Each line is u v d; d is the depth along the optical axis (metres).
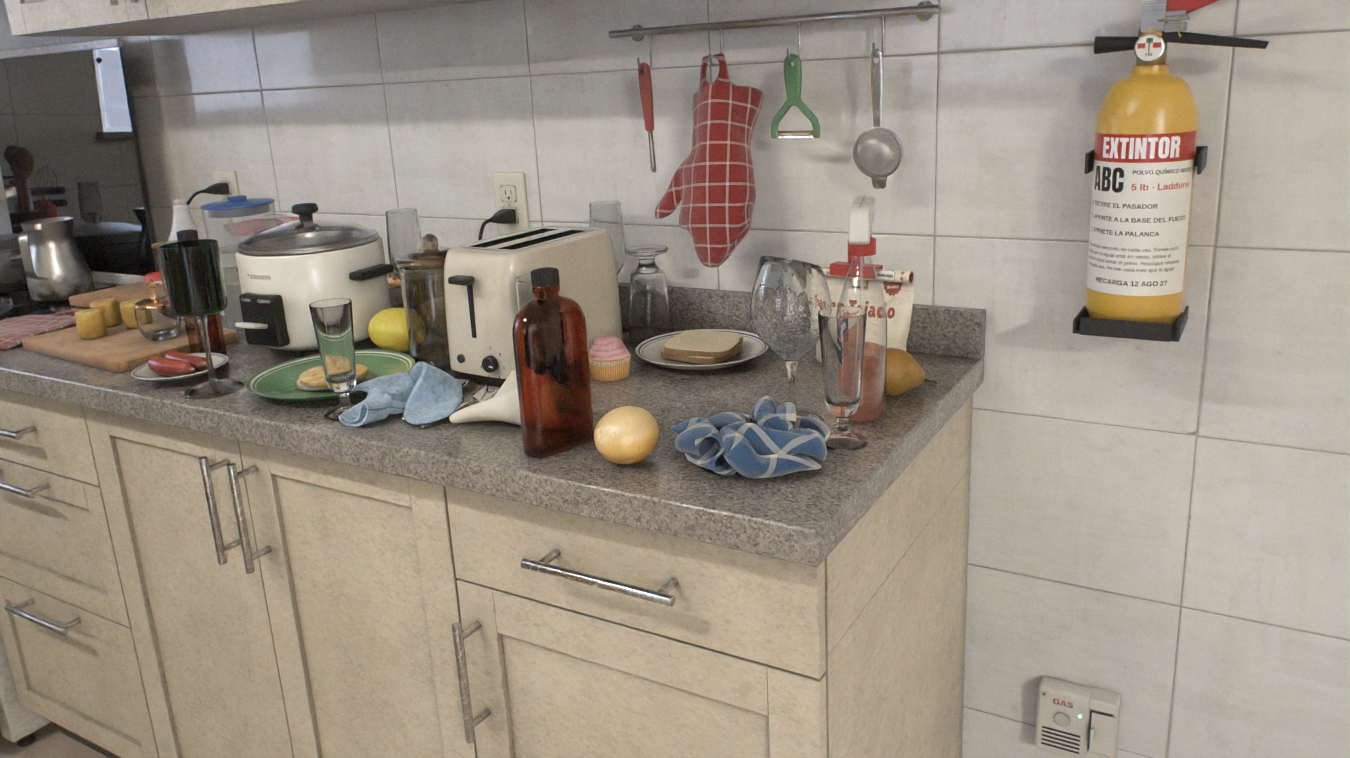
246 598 1.568
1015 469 1.478
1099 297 1.248
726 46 1.543
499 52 1.768
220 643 1.659
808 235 1.553
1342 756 1.346
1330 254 1.209
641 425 1.113
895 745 1.304
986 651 1.577
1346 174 1.180
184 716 1.786
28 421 1.789
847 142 1.483
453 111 1.856
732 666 1.099
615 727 1.229
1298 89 1.183
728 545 1.010
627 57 1.638
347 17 1.932
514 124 1.791
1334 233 1.201
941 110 1.402
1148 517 1.397
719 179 1.483
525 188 1.811
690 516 1.025
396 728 1.464
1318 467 1.273
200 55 2.182
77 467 1.740
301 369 1.558
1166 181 1.175
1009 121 1.359
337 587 1.451
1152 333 1.203
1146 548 1.409
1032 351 1.421
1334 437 1.256
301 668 1.539
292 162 2.117
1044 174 1.353
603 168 1.717
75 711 2.011
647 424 1.119
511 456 1.180
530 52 1.734
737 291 1.634
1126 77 1.201
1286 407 1.275
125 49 2.312
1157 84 1.162
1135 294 1.215
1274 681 1.367
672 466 1.123
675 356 1.486
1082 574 1.466
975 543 1.540
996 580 1.538
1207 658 1.405
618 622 1.170
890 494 1.184
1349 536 1.275
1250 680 1.382
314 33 1.989
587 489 1.089
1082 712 1.481
